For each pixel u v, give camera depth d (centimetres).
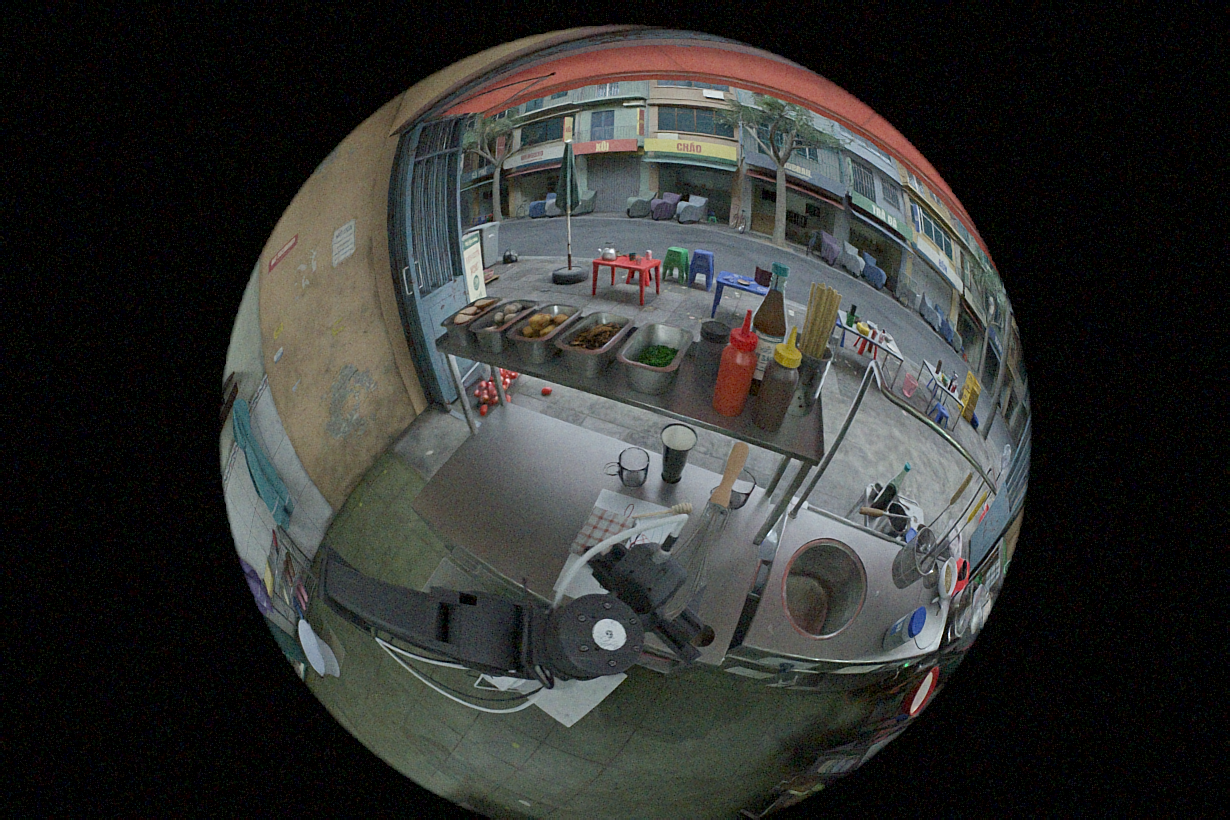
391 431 190.8
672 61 41.1
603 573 32.0
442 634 18.7
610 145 779.7
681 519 21.1
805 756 38.7
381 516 149.9
